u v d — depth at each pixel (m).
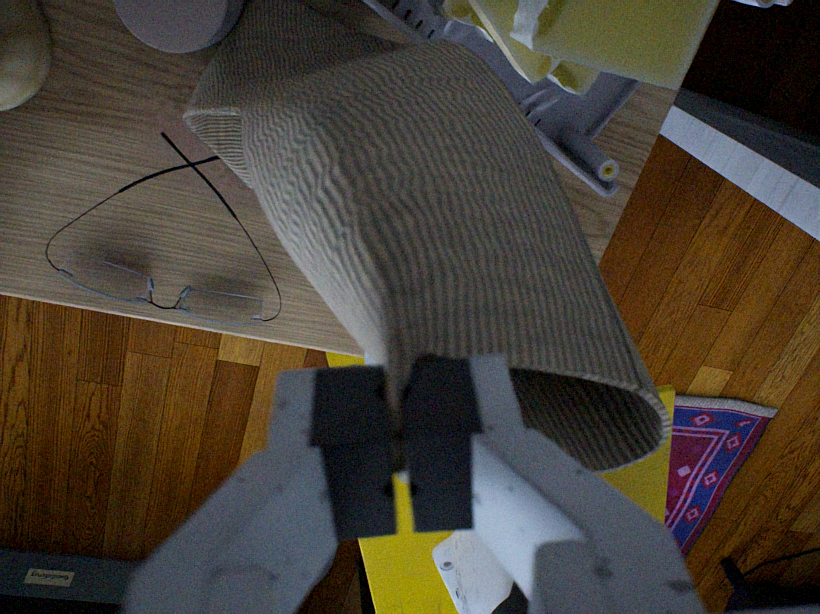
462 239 0.118
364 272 0.108
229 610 0.065
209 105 0.353
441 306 0.104
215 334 1.344
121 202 0.430
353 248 0.114
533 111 0.408
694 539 1.794
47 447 1.429
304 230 0.146
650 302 1.425
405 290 0.100
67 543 1.565
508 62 0.392
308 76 0.317
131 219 0.436
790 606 1.756
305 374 0.095
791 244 1.395
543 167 0.165
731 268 1.407
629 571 0.066
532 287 0.125
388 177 0.128
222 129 0.405
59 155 0.412
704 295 1.432
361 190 0.126
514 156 0.159
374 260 0.107
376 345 0.106
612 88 0.406
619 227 1.331
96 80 0.394
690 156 1.275
